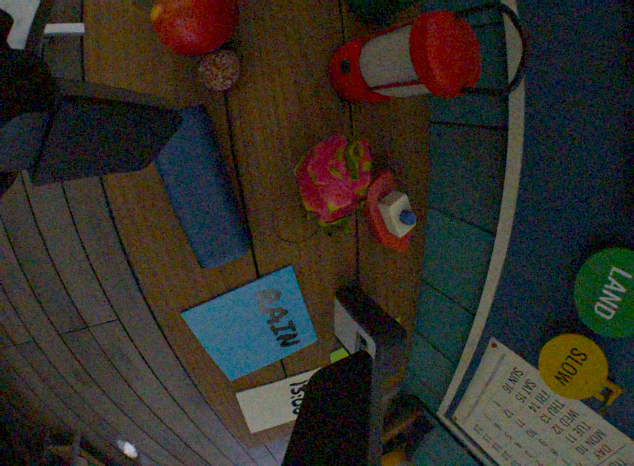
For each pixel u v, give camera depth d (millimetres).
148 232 240
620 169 128
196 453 1602
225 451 1723
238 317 317
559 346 193
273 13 213
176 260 263
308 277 346
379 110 305
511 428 277
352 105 289
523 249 250
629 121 107
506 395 289
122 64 172
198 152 205
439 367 460
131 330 1082
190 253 268
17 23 148
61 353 915
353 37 256
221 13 147
